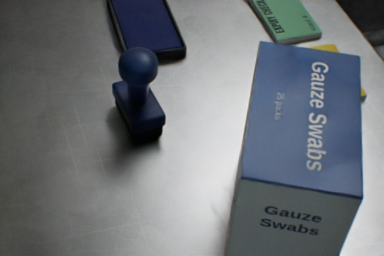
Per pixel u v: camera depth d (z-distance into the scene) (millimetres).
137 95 526
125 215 490
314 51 442
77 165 520
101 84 586
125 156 530
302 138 385
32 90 576
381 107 588
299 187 360
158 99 578
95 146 535
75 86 583
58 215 486
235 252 416
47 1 666
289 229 388
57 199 496
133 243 473
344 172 369
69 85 583
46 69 596
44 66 598
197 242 477
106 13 659
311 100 408
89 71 597
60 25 641
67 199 497
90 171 517
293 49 442
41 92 575
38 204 492
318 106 405
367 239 488
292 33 644
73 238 473
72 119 554
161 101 576
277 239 398
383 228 496
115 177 514
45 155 525
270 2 677
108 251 467
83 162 523
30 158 522
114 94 552
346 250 481
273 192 366
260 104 403
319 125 393
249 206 379
